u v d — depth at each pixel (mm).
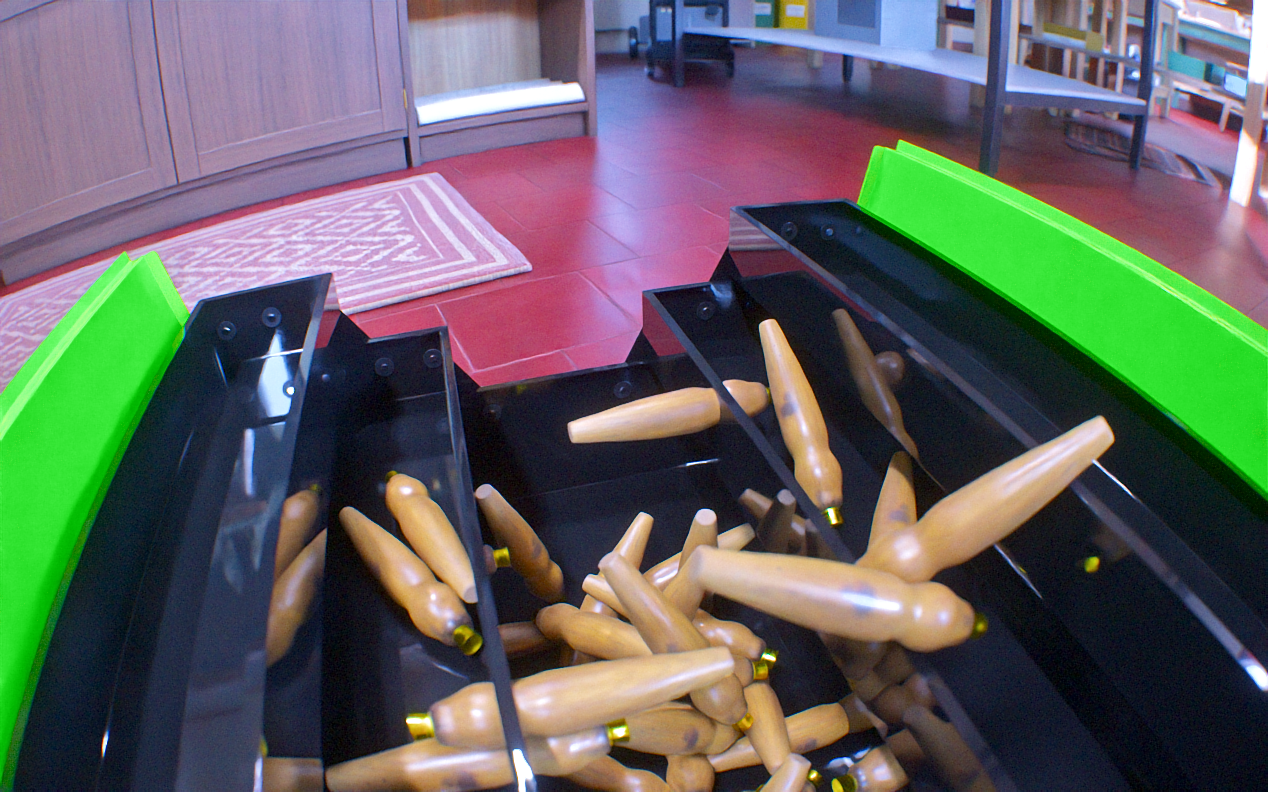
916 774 229
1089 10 4399
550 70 1868
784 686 405
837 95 2439
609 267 977
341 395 479
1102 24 2601
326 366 370
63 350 271
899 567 239
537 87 1670
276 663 187
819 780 330
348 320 455
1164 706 174
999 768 186
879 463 412
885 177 503
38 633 189
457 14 1743
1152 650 182
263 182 1418
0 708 150
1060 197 1355
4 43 916
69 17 981
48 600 204
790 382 383
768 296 457
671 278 938
